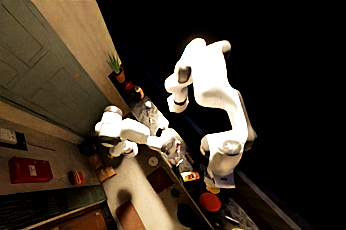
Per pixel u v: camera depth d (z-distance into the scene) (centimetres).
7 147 126.9
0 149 121.0
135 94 136.3
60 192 143.3
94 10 107.5
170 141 75.1
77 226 163.7
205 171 96.9
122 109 223.5
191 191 97.5
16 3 91.2
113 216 209.9
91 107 189.4
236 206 86.5
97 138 257.7
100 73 150.5
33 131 168.3
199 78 46.7
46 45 112.4
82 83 152.8
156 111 122.7
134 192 204.8
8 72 116.1
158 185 191.7
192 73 51.7
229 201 88.3
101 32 120.5
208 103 47.9
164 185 188.5
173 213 177.7
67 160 192.0
